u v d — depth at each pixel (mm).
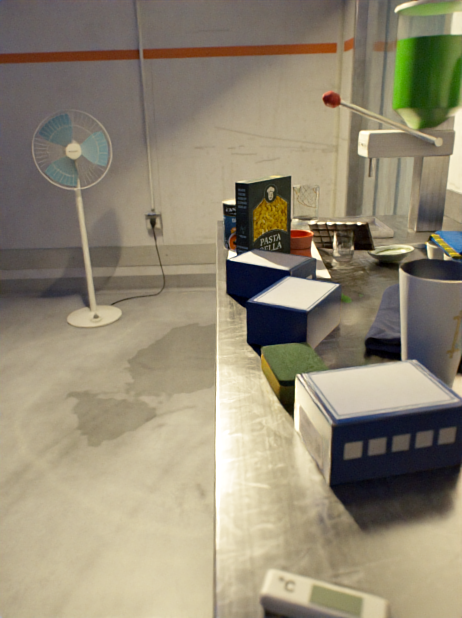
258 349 734
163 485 1726
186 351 2672
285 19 3003
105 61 3074
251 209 986
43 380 2428
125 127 3202
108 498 1676
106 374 2465
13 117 3178
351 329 790
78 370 2511
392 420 455
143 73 3069
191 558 1443
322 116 3187
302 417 522
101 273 3525
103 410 2169
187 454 1877
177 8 2980
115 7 2977
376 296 921
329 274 1048
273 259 925
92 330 2965
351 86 2872
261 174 3305
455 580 372
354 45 2785
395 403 472
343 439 451
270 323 722
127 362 2575
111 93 3134
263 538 413
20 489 1728
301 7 2982
